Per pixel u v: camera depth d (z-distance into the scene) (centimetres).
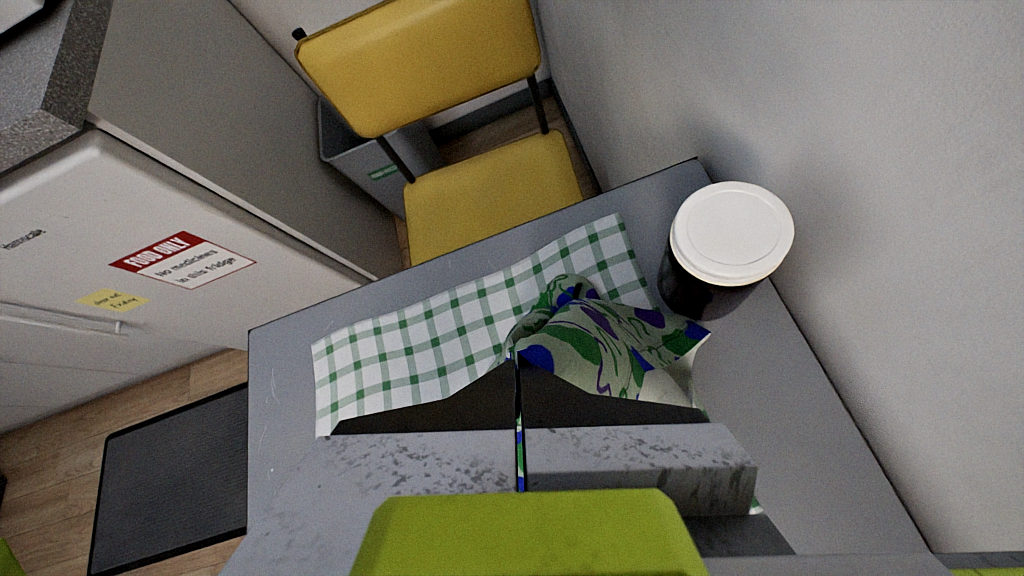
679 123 44.7
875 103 20.1
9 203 57.6
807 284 31.4
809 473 29.9
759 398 32.4
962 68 15.8
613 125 74.7
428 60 60.0
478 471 6.1
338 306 47.5
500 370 11.8
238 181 74.6
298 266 92.0
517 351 12.1
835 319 29.5
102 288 80.6
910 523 27.5
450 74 62.6
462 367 40.4
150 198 63.4
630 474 6.0
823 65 22.4
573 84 100.2
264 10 95.9
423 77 62.4
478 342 40.9
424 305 44.0
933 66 16.8
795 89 25.2
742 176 35.3
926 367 22.8
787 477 30.2
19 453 158.6
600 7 57.6
